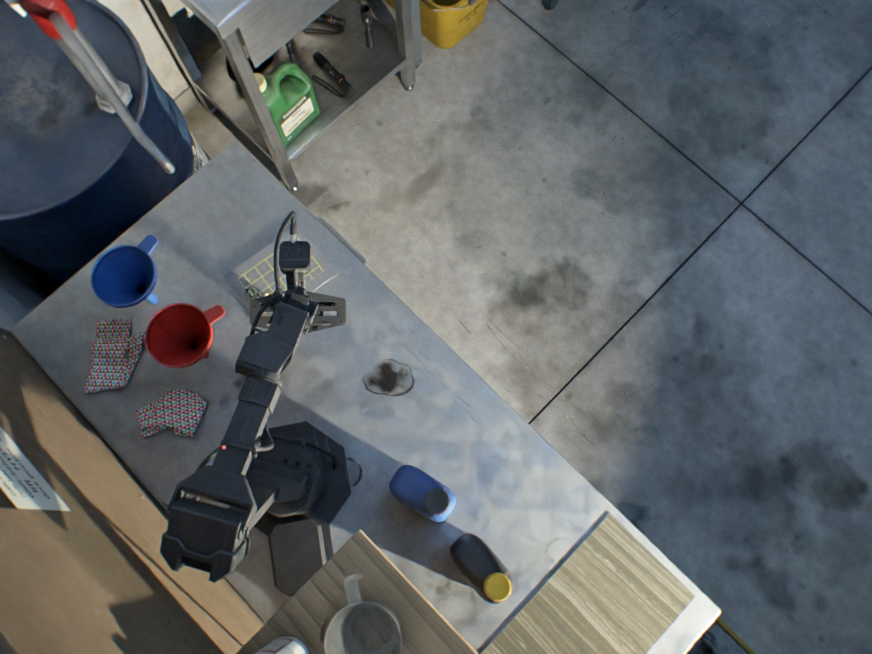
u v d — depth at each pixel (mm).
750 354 2351
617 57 2632
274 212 1500
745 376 2333
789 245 2449
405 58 2397
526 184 2501
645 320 2379
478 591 1139
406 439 1382
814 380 2330
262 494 1141
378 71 2385
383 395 1403
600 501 1354
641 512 2223
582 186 2500
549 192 2494
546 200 2486
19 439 1034
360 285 1460
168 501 1351
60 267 1799
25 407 1162
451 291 2402
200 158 2006
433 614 1030
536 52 2636
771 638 2131
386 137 2545
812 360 2347
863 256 2439
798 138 2551
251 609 1302
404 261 2428
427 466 1369
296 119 2239
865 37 2660
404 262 2427
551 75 2611
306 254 1142
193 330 1316
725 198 2491
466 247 2442
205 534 919
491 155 2529
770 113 2576
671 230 2460
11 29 1652
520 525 1343
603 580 1316
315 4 1824
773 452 2271
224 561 917
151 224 1492
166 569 1110
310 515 1337
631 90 2597
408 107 2576
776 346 2358
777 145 2544
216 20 1617
